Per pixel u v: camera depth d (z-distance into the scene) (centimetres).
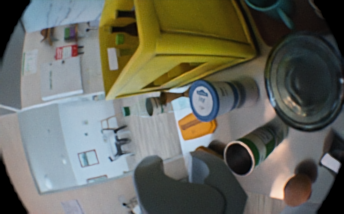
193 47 21.2
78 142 574.1
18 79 34.3
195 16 22.9
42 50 124.6
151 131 328.7
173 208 7.6
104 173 611.8
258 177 35.6
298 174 22.5
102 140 628.4
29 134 194.8
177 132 239.5
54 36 132.2
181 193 9.0
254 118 35.3
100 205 141.3
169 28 19.4
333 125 17.5
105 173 614.0
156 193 9.1
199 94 36.9
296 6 18.5
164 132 277.2
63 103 556.7
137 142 437.6
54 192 118.4
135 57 20.0
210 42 22.7
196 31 22.5
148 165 13.4
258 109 34.0
